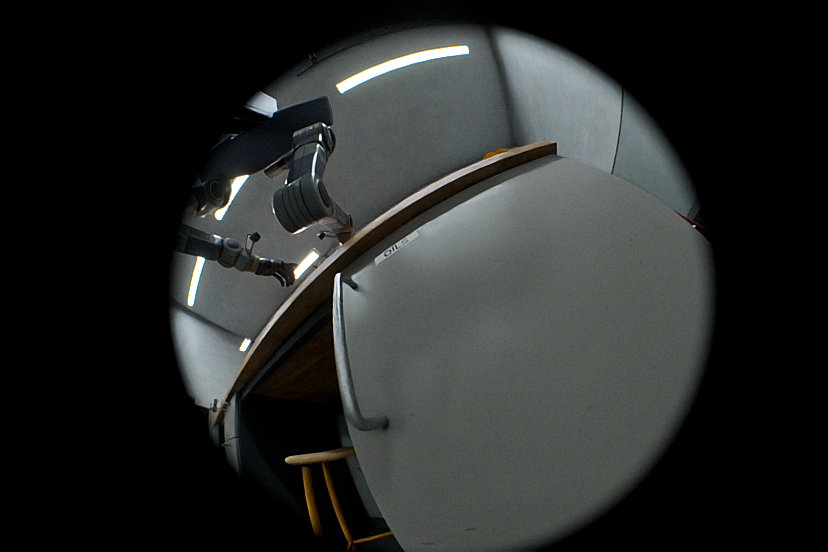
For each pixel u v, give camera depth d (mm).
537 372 107
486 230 200
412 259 221
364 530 265
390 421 124
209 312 1143
